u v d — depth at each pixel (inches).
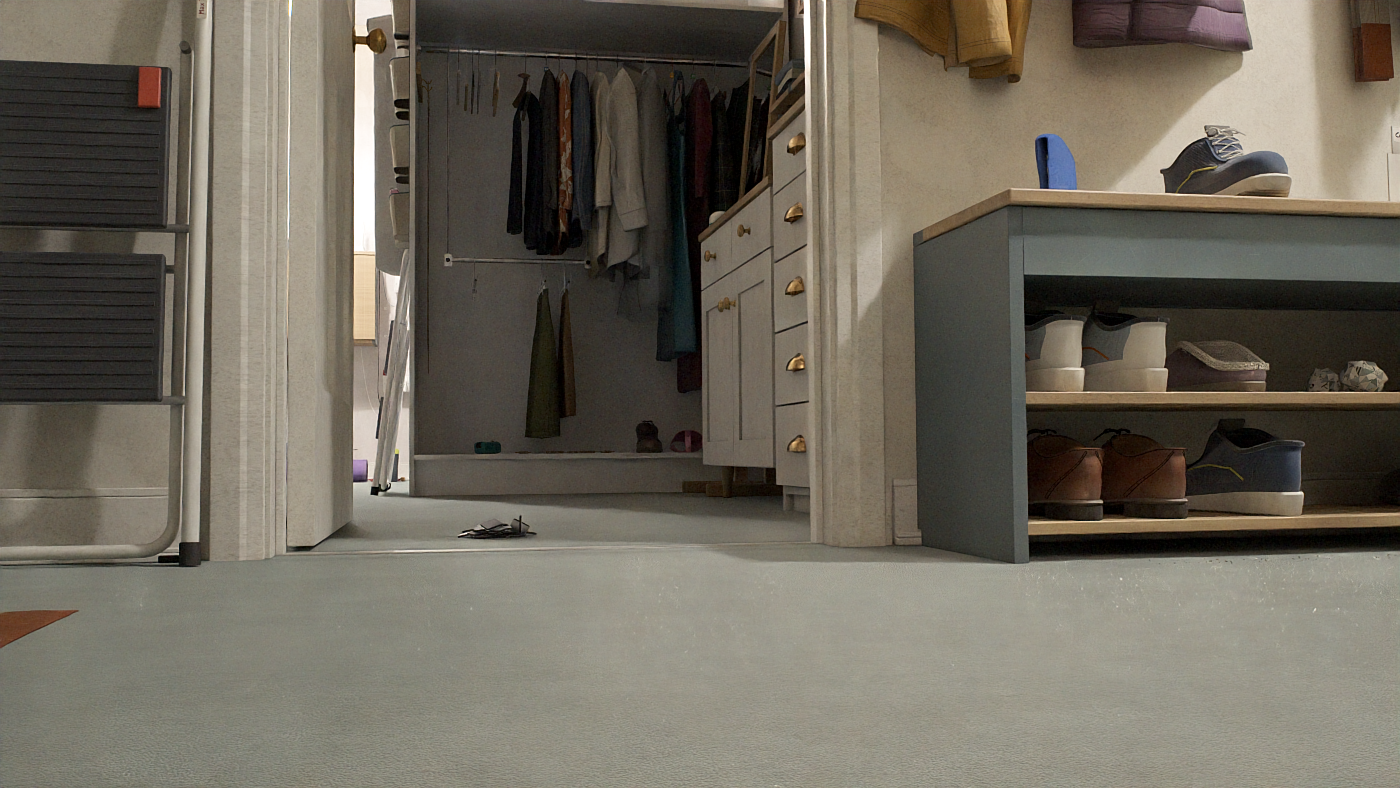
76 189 66.06
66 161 66.14
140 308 65.95
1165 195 65.53
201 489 69.79
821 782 22.02
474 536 85.45
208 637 40.09
